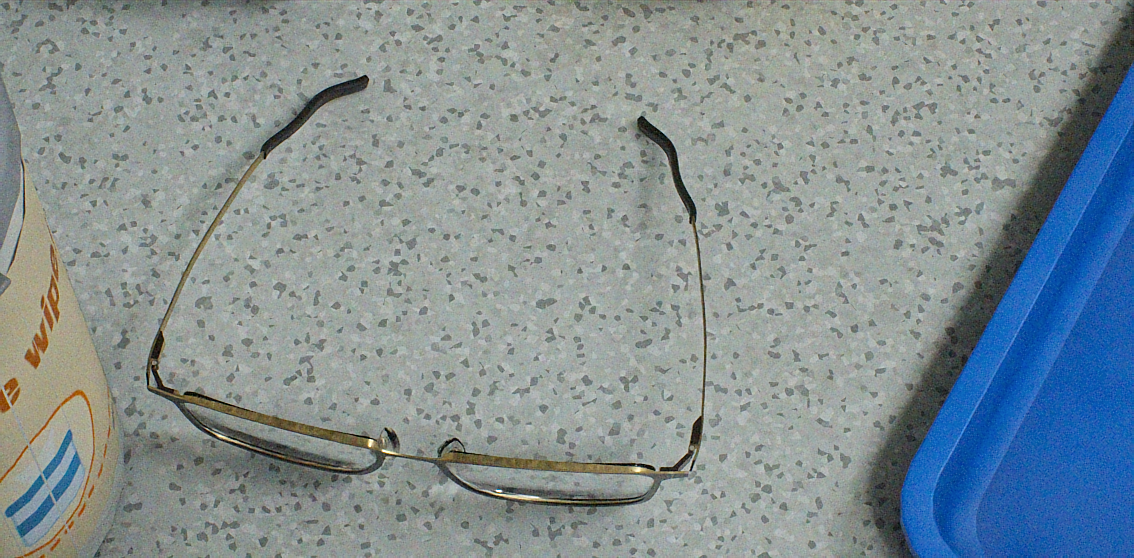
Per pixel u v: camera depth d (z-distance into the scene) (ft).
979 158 2.292
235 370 2.180
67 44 2.347
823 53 2.348
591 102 2.319
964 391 2.084
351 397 2.168
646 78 2.333
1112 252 2.236
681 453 2.144
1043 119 2.314
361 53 2.344
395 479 2.130
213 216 2.256
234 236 2.246
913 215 2.262
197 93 2.321
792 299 2.219
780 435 2.153
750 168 2.285
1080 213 2.170
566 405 2.166
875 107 2.319
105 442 2.031
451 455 2.011
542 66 2.339
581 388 2.174
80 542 2.037
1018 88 2.330
